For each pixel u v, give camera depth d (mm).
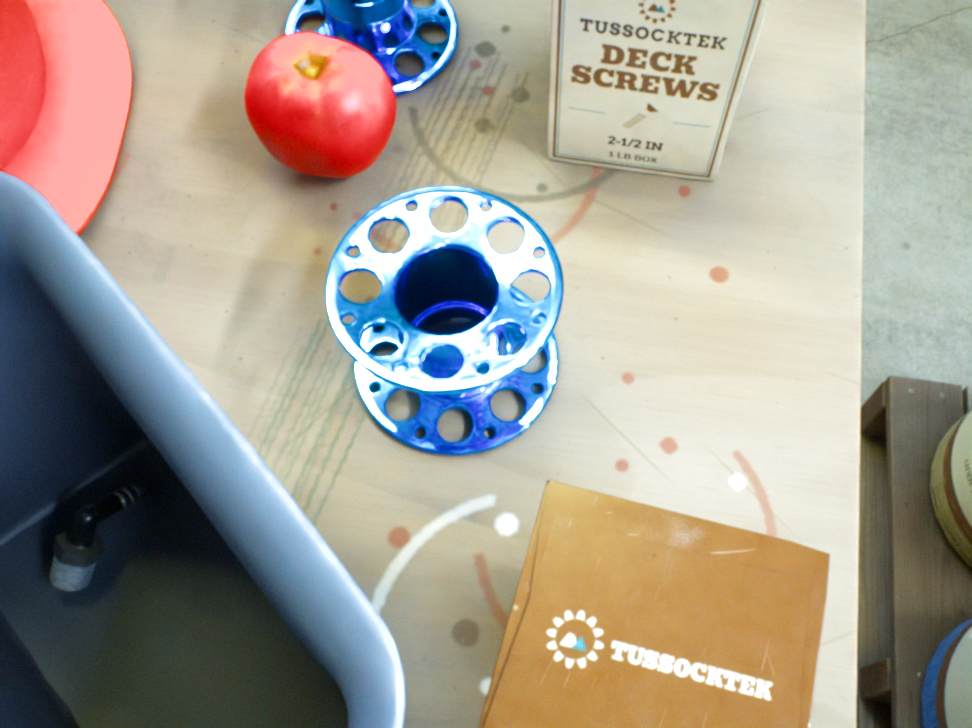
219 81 430
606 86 372
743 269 402
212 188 405
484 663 328
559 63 364
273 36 442
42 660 317
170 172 407
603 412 371
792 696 222
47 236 231
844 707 329
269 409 364
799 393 379
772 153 429
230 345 374
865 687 1023
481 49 445
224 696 316
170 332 375
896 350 1242
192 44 438
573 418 369
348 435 361
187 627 325
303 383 369
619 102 379
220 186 406
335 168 381
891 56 1460
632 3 332
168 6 447
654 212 412
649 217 411
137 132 415
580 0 334
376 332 380
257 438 359
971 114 1420
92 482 344
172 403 217
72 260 228
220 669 320
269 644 324
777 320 392
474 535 347
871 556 1106
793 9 467
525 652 223
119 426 337
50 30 408
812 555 237
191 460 218
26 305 269
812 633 229
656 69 360
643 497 357
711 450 366
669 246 405
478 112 430
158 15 444
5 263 250
